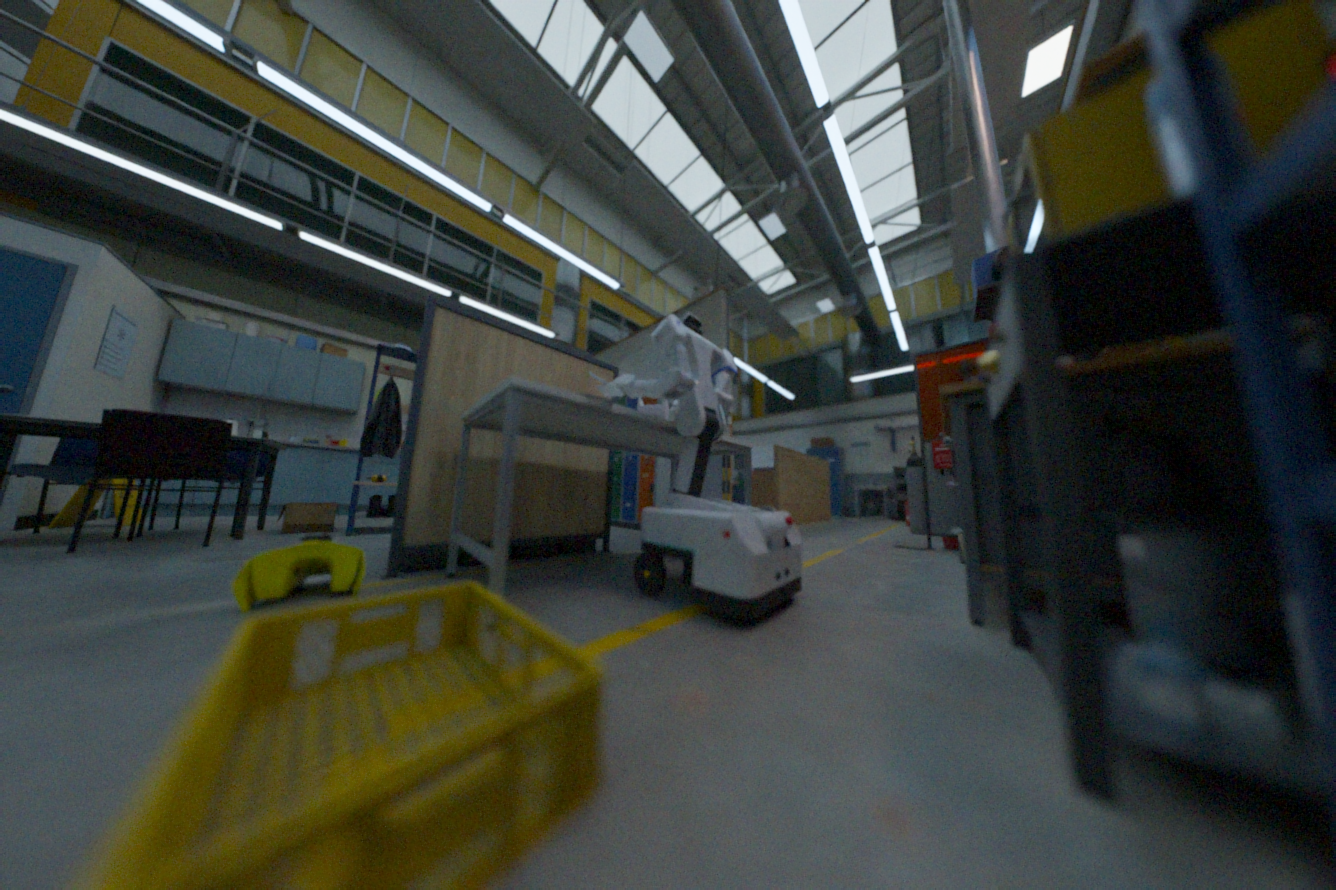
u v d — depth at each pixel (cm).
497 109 605.7
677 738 51.9
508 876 31.6
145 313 273.8
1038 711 59.3
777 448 451.7
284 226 310.1
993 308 237.4
